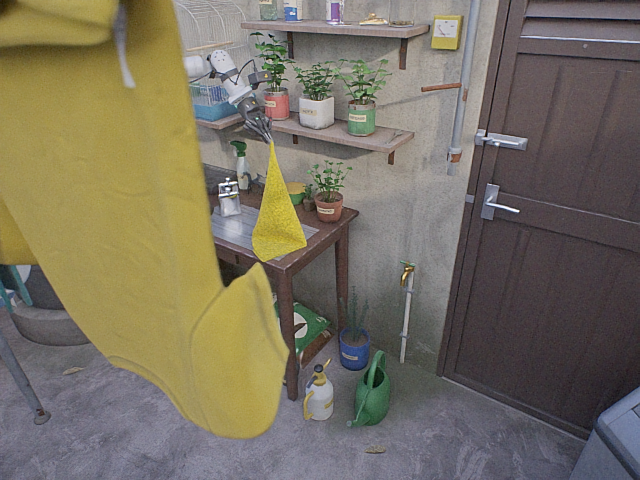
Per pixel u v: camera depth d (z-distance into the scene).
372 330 2.330
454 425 1.968
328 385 1.948
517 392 1.985
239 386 0.350
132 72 0.278
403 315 2.155
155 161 0.305
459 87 1.468
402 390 2.137
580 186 1.461
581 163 1.430
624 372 1.655
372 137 1.646
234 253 1.770
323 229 1.875
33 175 0.436
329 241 1.947
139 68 0.272
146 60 0.266
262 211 1.706
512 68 1.407
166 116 0.278
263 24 1.639
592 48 1.268
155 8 0.247
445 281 1.922
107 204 0.377
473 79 1.486
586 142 1.396
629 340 1.597
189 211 0.306
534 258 1.664
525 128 1.479
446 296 1.955
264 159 2.221
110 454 1.891
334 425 1.983
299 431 1.962
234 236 1.841
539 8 1.309
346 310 2.302
